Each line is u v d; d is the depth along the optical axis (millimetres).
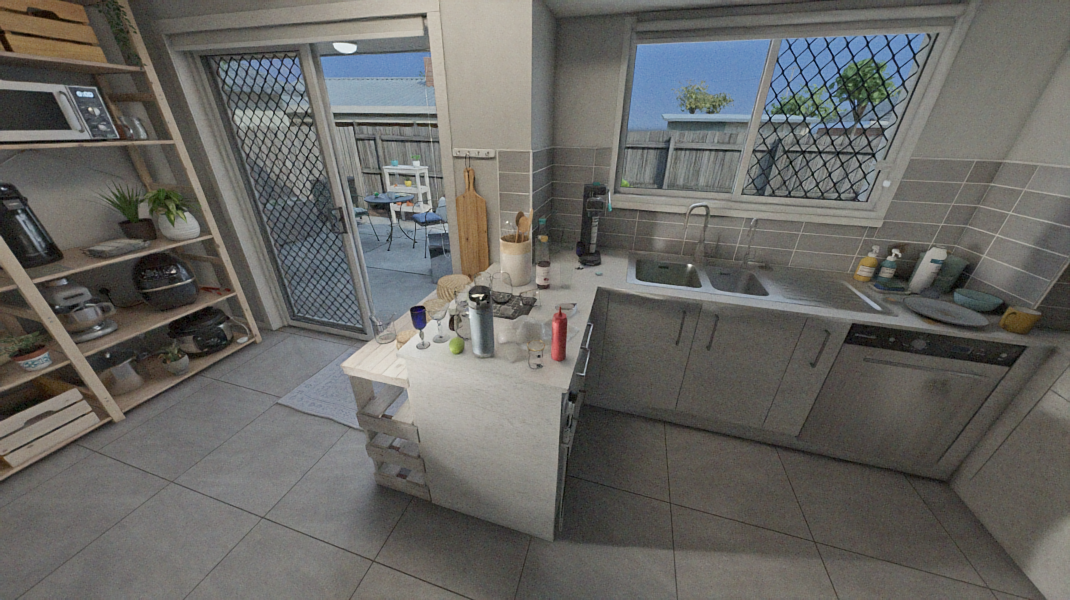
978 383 1460
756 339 1652
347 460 1798
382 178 6819
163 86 2180
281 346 2705
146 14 1997
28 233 1751
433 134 6149
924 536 1494
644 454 1855
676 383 1879
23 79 1835
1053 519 1270
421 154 6373
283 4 1750
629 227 2193
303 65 1950
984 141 1582
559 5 1656
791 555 1422
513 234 1763
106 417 1965
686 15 1682
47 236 1828
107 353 2103
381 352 1435
